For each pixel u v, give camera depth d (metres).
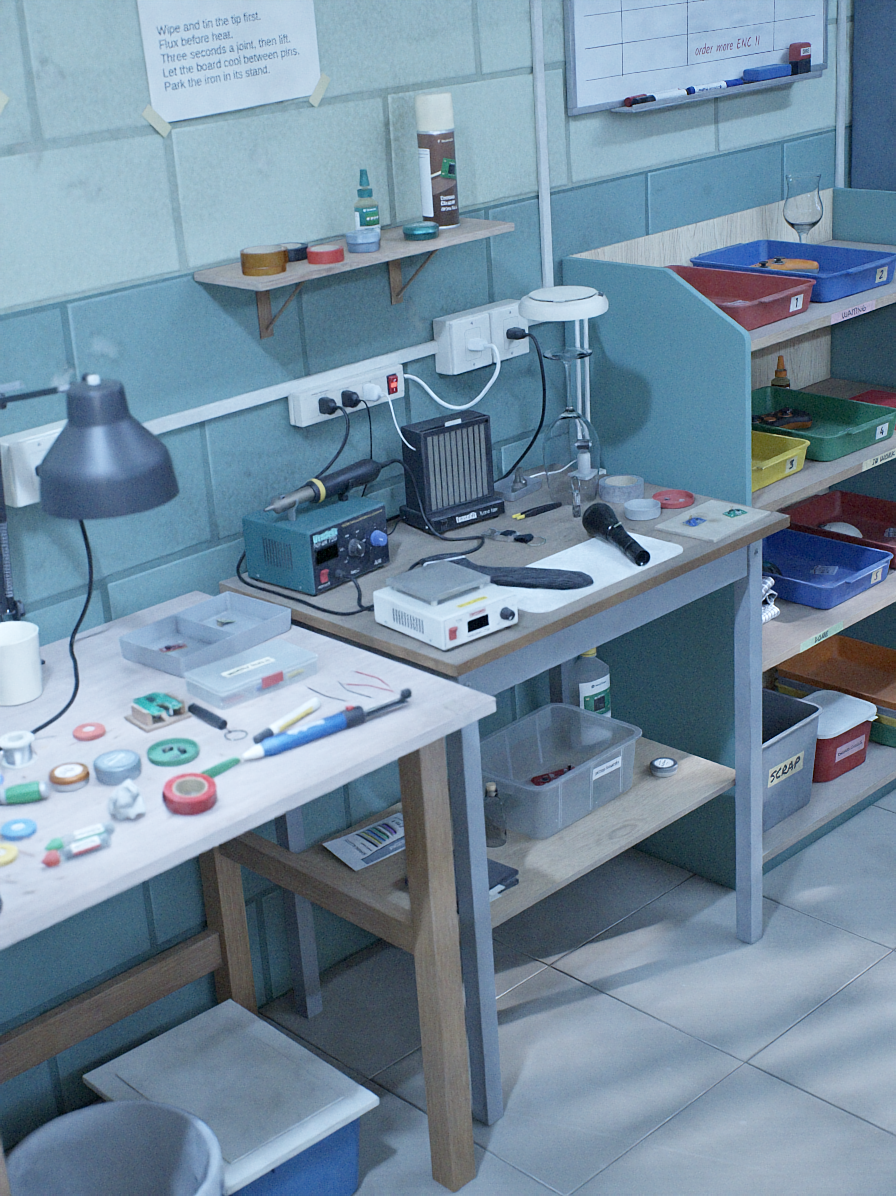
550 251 2.979
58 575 2.448
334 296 2.685
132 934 2.681
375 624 2.426
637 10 2.998
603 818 2.807
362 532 2.577
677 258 3.208
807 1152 2.491
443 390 2.888
